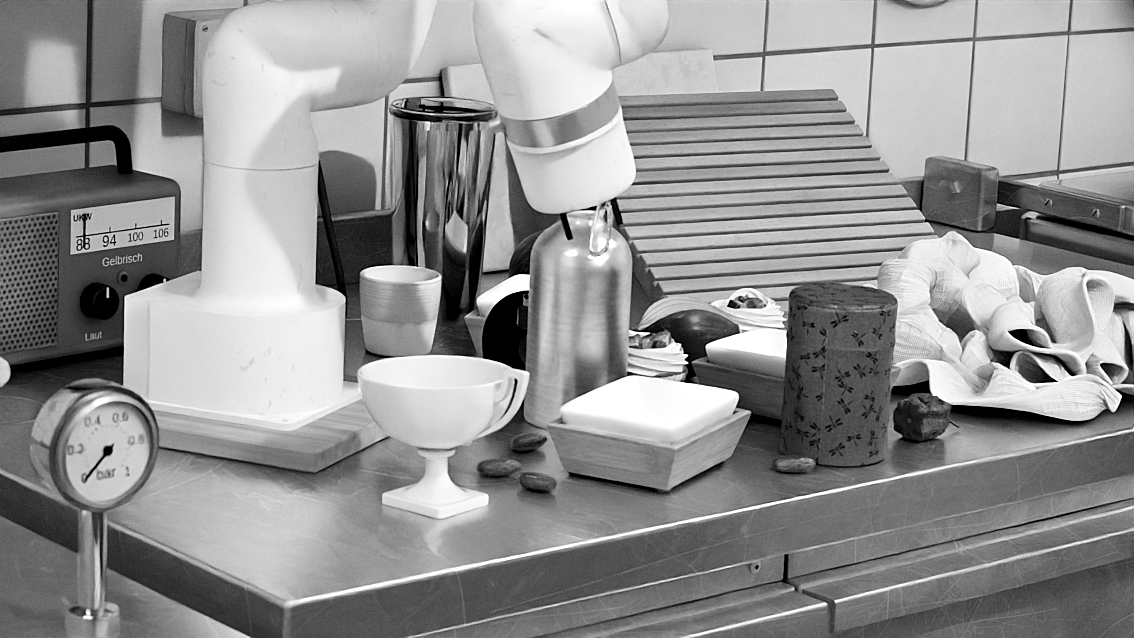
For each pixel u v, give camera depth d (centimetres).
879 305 208.6
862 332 208.3
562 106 191.6
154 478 199.9
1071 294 230.5
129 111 247.5
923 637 218.0
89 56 244.2
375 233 262.2
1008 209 302.1
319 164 240.9
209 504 194.7
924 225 264.6
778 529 201.9
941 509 212.4
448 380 200.2
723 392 210.0
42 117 242.3
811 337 209.0
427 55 266.6
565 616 195.9
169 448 206.9
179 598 184.7
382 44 212.9
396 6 213.4
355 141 263.4
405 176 244.8
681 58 284.2
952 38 310.8
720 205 258.6
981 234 294.5
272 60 205.8
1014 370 228.7
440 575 183.2
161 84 249.0
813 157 267.7
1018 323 228.5
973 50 313.4
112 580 178.3
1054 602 227.2
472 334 235.6
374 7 213.6
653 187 257.5
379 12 213.4
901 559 215.0
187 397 210.1
